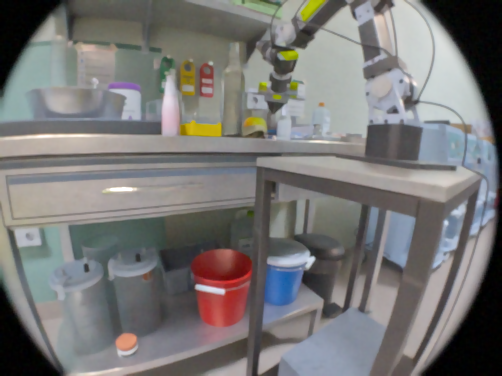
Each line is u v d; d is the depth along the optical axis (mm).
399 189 229
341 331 604
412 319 223
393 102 386
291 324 1026
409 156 395
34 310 441
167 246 1131
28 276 857
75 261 617
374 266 1022
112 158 435
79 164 410
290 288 834
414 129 384
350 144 717
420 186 211
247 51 1088
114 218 489
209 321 739
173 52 960
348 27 1376
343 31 1363
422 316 1022
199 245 1096
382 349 250
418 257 216
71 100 442
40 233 839
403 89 372
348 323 634
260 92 764
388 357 242
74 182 412
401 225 1388
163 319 758
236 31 970
